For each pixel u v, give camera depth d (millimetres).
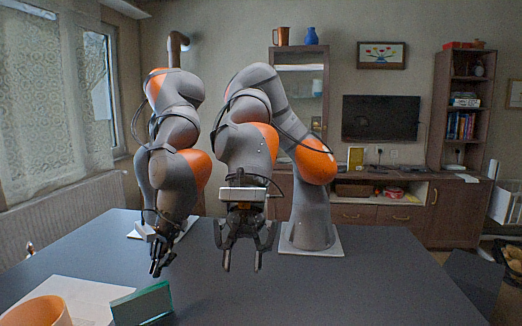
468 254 1399
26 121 1371
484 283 1137
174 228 626
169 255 596
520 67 1916
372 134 2219
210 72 2472
